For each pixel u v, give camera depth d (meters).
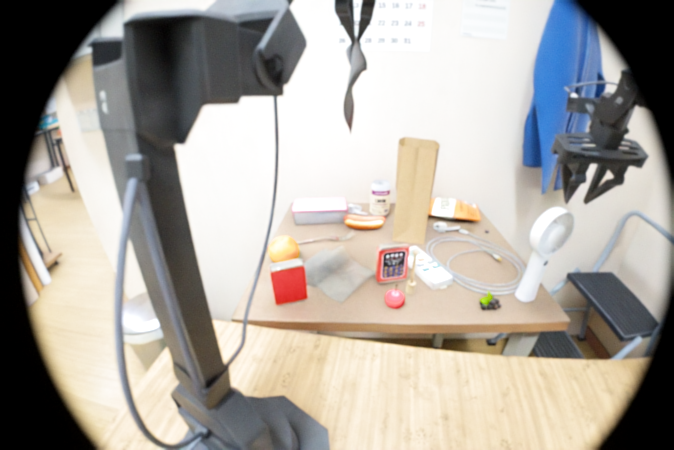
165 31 0.116
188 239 0.163
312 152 0.987
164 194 0.143
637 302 0.942
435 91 0.873
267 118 0.934
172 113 0.132
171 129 0.134
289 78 0.163
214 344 0.199
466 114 0.903
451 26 0.777
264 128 0.951
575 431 0.340
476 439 0.351
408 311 0.579
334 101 0.901
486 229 0.881
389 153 0.978
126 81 0.112
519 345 0.620
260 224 1.138
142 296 1.133
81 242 2.299
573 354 1.033
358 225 0.866
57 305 1.587
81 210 2.933
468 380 0.430
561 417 0.363
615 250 1.134
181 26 0.111
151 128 0.125
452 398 0.405
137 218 0.151
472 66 0.829
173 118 0.133
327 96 0.895
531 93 0.855
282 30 0.148
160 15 0.101
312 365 0.461
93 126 0.942
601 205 1.033
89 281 1.821
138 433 0.347
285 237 0.703
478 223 0.917
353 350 0.486
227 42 0.123
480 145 0.950
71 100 0.896
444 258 0.744
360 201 1.072
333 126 0.941
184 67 0.119
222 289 1.321
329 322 0.558
